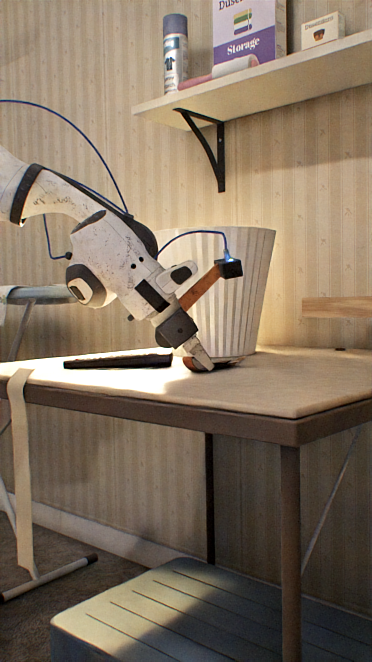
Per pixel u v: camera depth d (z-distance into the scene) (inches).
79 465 85.73
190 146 69.25
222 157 66.19
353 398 29.61
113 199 78.20
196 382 34.94
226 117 64.38
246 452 66.30
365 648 44.14
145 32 72.94
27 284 91.75
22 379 38.95
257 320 52.03
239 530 67.50
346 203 57.07
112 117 77.52
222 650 44.12
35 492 93.24
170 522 74.49
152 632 46.83
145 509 77.30
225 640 45.53
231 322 49.81
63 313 86.32
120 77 76.18
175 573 56.89
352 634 45.89
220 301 49.31
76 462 86.15
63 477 88.35
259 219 63.59
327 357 48.11
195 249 48.54
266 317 63.65
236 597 52.08
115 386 33.94
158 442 75.14
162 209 72.63
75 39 81.48
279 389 31.62
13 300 84.16
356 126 56.02
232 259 38.49
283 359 47.21
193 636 46.04
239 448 66.90
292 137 60.49
